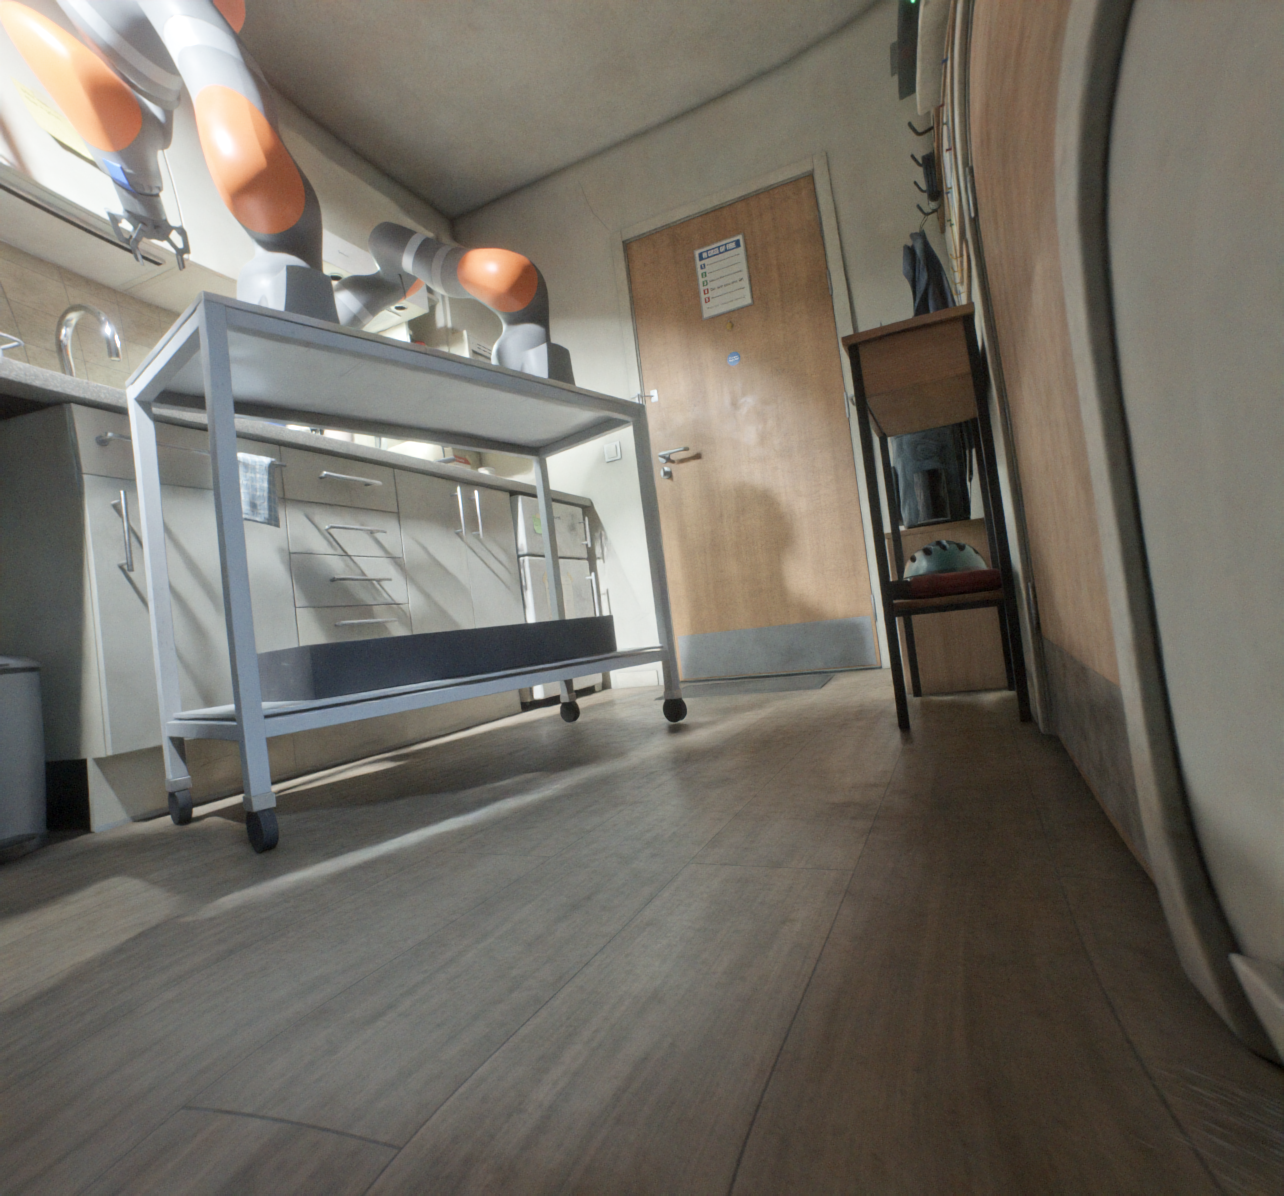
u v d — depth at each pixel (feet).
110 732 4.447
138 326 6.734
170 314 7.017
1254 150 0.960
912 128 6.465
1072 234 1.491
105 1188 1.452
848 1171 1.126
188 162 6.437
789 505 9.197
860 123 8.662
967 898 2.020
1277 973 1.236
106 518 4.578
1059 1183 1.127
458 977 1.928
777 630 9.305
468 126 9.471
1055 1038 1.385
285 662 4.263
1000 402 4.030
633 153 10.075
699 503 9.760
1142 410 1.306
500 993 1.812
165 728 4.385
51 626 4.694
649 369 10.055
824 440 8.978
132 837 4.209
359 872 2.997
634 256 10.116
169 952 2.365
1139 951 1.665
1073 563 2.441
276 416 5.157
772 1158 1.158
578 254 10.527
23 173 5.469
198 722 3.990
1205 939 1.406
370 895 2.687
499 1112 1.344
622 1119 1.283
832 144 8.819
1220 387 0.989
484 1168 1.219
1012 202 2.687
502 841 3.213
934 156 6.821
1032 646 3.992
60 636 4.654
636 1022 1.602
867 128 8.626
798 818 3.011
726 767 4.169
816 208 8.938
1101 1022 1.431
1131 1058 1.351
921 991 1.574
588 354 10.493
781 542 9.256
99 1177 1.482
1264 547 0.924
